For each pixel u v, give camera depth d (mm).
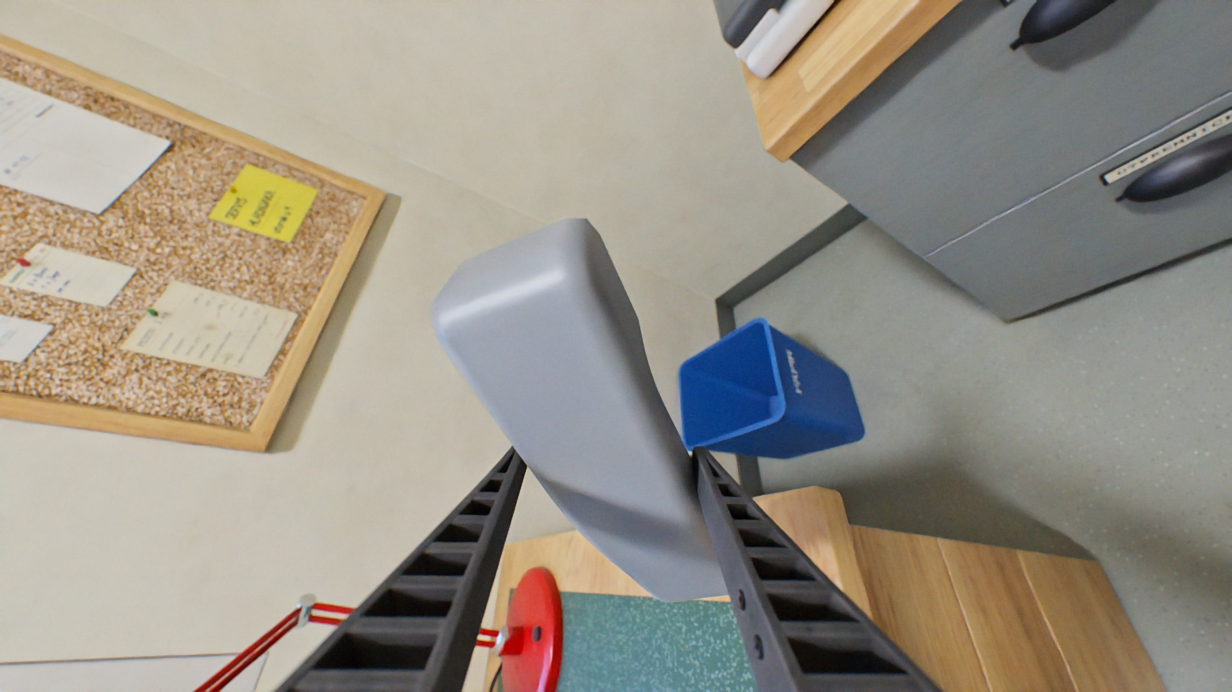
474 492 106
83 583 487
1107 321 684
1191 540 557
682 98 870
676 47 788
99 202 641
